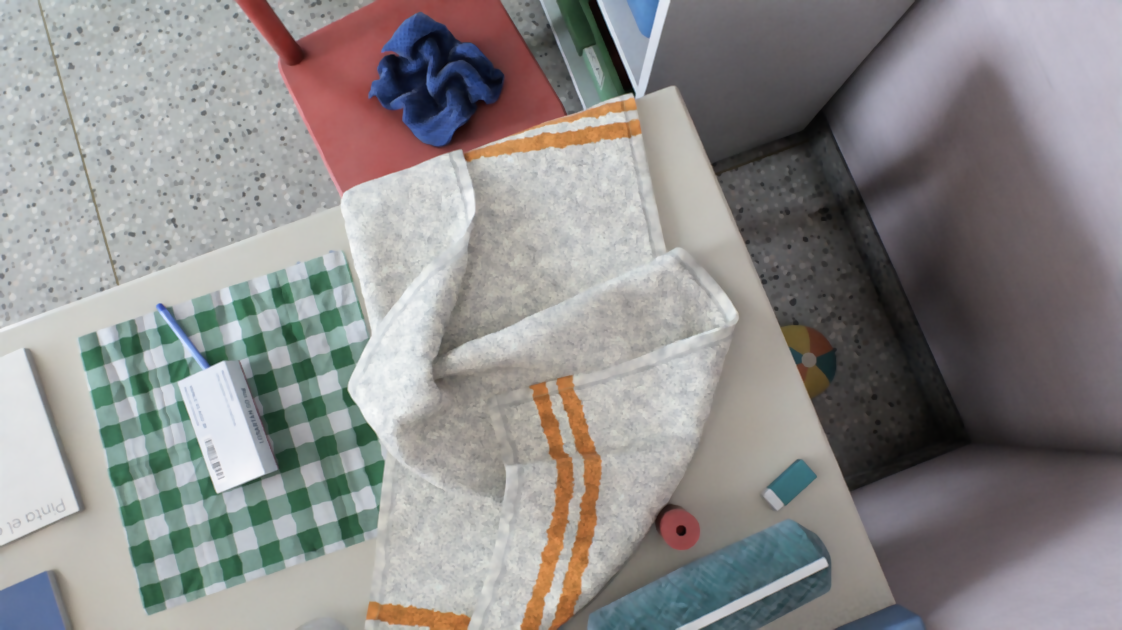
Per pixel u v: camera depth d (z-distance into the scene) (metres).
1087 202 0.708
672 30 0.682
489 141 0.900
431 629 0.565
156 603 0.578
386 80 0.882
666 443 0.575
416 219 0.615
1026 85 0.729
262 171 1.216
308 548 0.584
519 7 1.257
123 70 1.244
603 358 0.584
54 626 0.569
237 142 1.223
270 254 0.621
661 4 0.648
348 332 0.609
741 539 0.584
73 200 1.210
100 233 1.201
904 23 0.878
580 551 0.561
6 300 1.186
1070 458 0.829
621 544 0.560
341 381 0.603
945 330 1.033
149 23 1.257
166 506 0.589
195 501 0.589
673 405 0.586
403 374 0.554
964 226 0.908
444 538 0.582
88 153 1.222
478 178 0.624
